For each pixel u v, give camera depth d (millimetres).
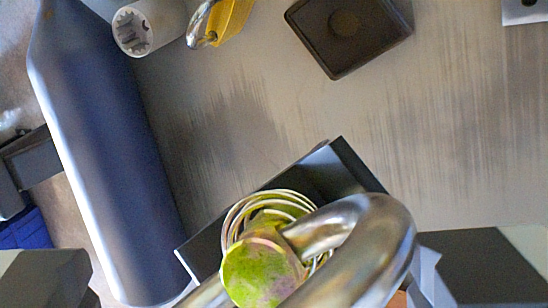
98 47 342
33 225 2221
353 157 91
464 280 53
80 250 74
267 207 100
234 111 349
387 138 289
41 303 62
